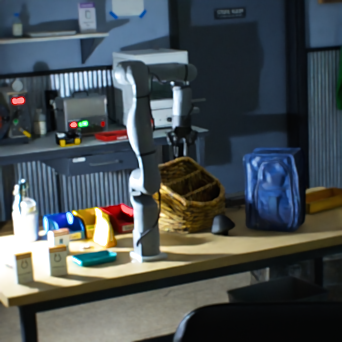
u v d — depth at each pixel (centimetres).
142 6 595.3
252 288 418.1
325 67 661.6
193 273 349.7
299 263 476.8
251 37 645.7
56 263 333.8
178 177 407.3
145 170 339.5
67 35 554.2
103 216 392.6
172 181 388.7
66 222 397.1
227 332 208.7
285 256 366.5
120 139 532.8
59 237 358.6
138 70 330.3
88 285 326.4
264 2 645.4
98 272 336.5
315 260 449.9
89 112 547.5
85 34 558.5
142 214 344.8
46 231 392.2
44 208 588.0
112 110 596.4
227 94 645.3
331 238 368.5
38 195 584.8
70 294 324.0
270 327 207.5
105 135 543.7
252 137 659.9
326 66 661.6
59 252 333.4
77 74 582.1
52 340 472.6
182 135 365.3
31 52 569.3
